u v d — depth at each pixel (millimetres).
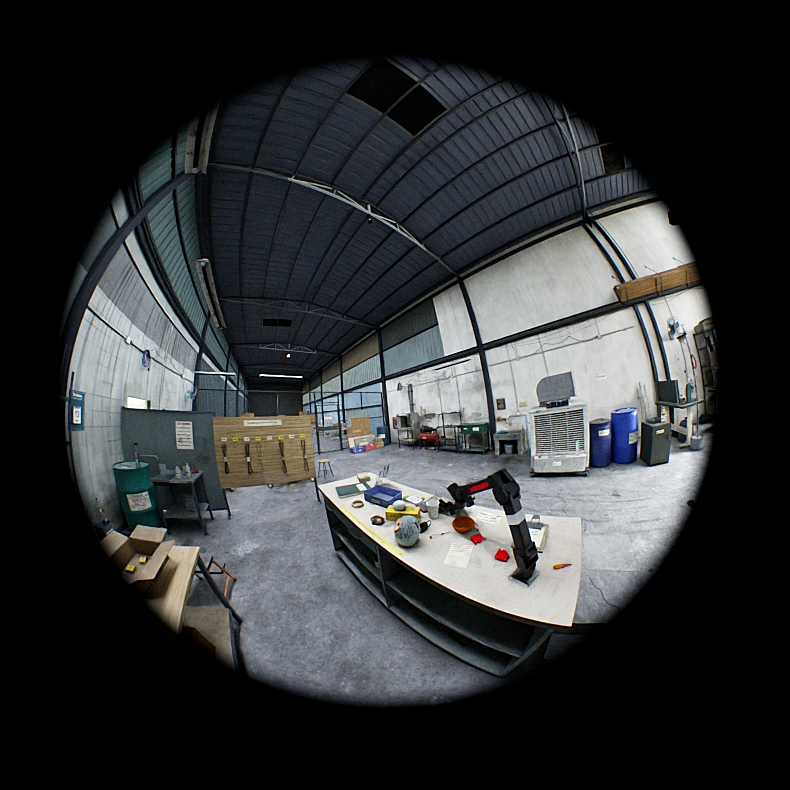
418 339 7044
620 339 1731
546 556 290
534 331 3555
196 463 1451
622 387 1736
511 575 280
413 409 7146
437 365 6281
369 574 943
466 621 271
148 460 888
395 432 7958
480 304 4888
